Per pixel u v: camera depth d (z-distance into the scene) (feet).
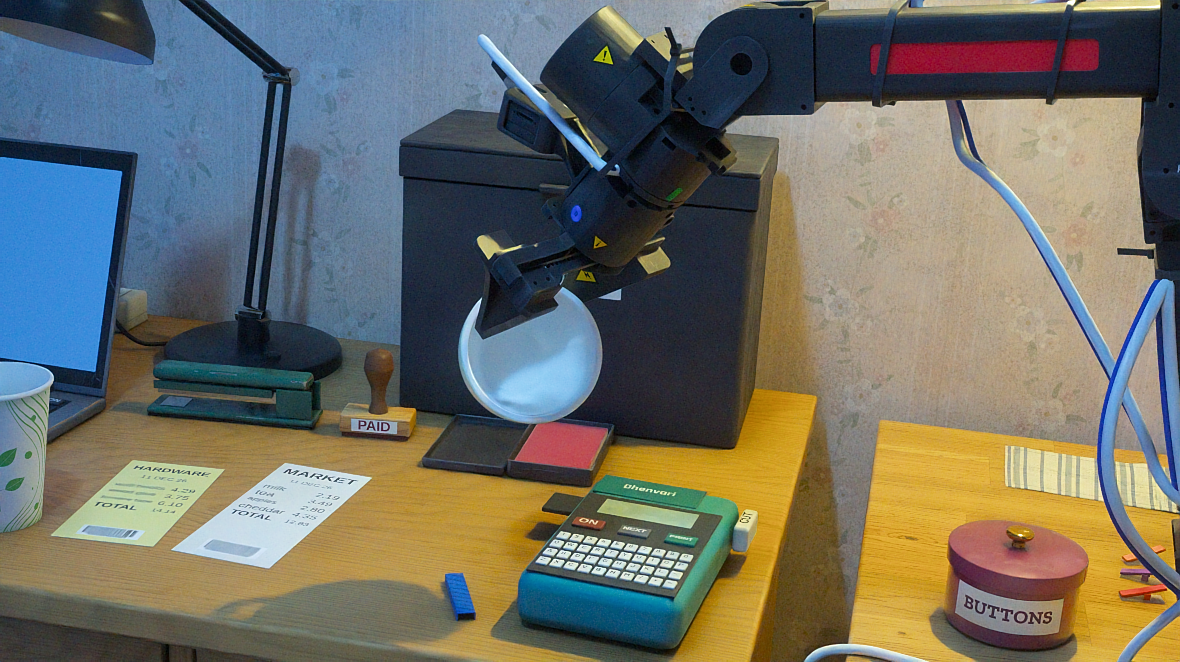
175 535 3.864
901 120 4.883
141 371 4.966
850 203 4.990
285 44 5.240
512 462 4.299
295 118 5.307
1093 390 4.995
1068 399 5.020
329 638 3.437
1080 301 2.978
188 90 5.361
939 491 4.517
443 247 4.589
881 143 4.916
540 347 3.672
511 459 4.340
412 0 5.105
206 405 4.641
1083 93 2.835
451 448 4.469
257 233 5.047
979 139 4.849
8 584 3.584
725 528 3.784
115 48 4.374
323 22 5.190
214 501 4.065
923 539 4.197
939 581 3.962
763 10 2.946
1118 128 4.753
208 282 5.552
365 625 3.485
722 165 3.105
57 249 4.642
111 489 4.098
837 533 5.317
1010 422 5.081
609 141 3.132
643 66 3.082
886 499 4.441
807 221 5.036
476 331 3.584
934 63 2.896
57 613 3.570
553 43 5.047
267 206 5.421
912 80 2.913
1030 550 3.689
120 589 3.583
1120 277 4.877
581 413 4.653
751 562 3.894
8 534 3.819
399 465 4.357
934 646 3.638
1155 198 2.792
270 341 5.088
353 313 5.467
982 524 3.820
